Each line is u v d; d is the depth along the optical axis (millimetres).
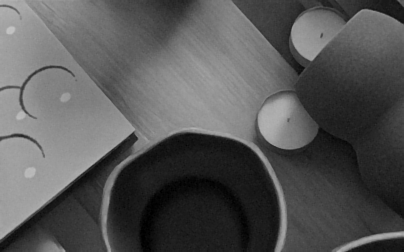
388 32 390
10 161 429
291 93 451
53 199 444
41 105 438
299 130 445
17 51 447
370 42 385
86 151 431
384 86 381
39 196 424
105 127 434
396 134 378
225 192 429
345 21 462
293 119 447
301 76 404
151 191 394
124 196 380
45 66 444
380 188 396
